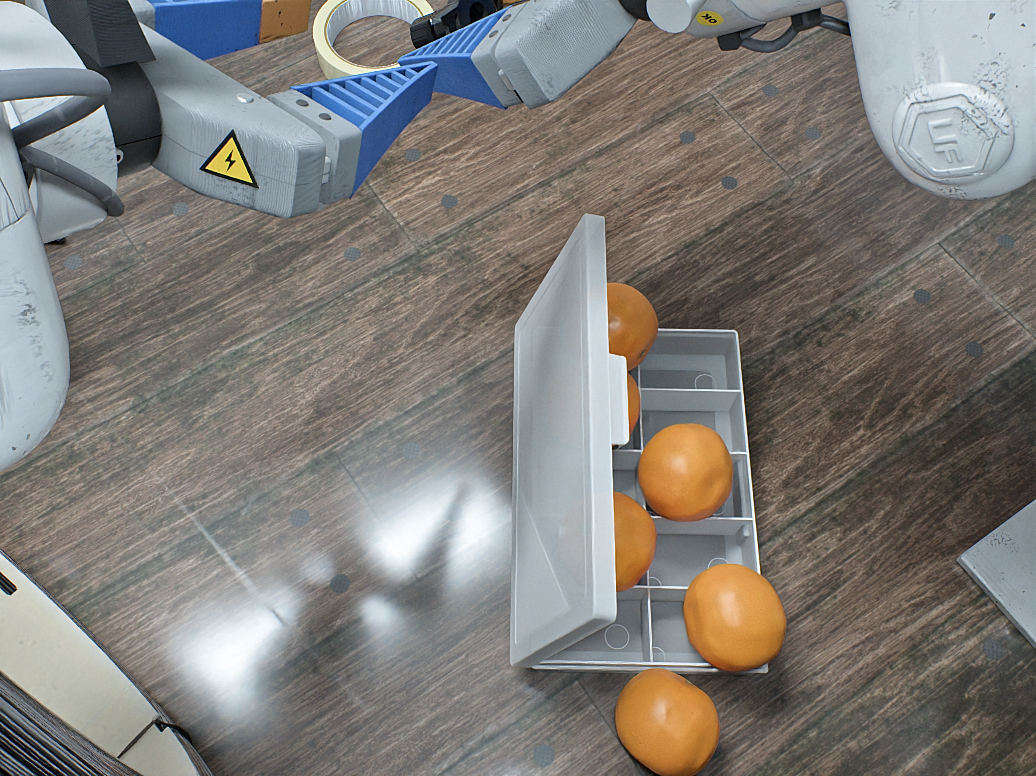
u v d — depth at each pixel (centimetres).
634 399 61.0
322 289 72.2
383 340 70.6
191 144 35.0
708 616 55.2
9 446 23.7
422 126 78.6
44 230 32.2
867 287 73.2
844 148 78.5
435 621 62.4
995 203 76.5
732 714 60.4
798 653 62.0
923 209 76.2
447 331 71.0
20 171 23.7
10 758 31.3
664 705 54.8
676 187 76.6
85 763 33.8
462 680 60.9
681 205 75.9
